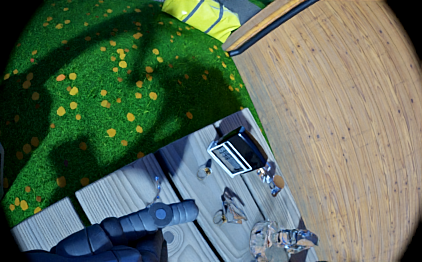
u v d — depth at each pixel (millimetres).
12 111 588
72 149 815
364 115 1258
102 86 1028
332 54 1350
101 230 99
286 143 1810
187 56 1606
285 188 500
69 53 914
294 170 1787
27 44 690
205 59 1752
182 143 341
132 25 1322
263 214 420
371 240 1235
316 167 1629
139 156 1058
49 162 708
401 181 1040
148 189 274
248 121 489
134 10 1387
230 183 380
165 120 1252
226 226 338
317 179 1632
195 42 1755
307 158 1681
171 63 1457
